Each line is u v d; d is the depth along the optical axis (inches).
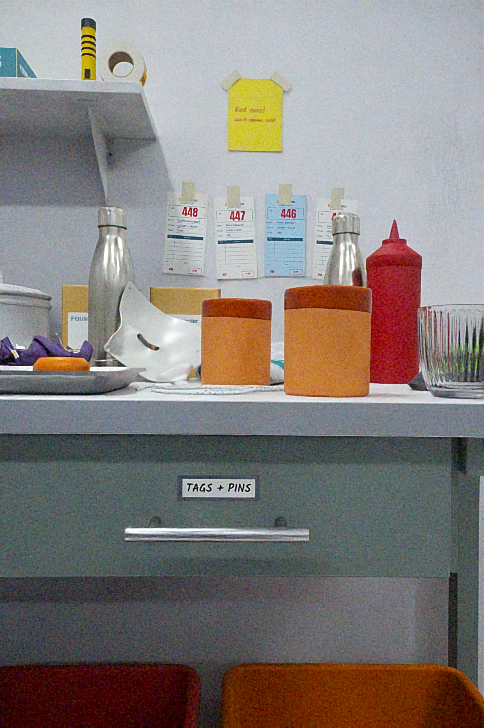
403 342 33.39
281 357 34.17
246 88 43.53
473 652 41.85
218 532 19.29
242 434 19.88
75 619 43.91
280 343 35.86
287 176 43.76
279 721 38.70
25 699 38.36
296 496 21.05
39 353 29.45
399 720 38.91
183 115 43.49
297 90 43.68
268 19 43.53
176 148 43.51
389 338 33.45
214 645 44.22
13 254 43.33
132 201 43.49
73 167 43.34
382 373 33.65
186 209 43.57
